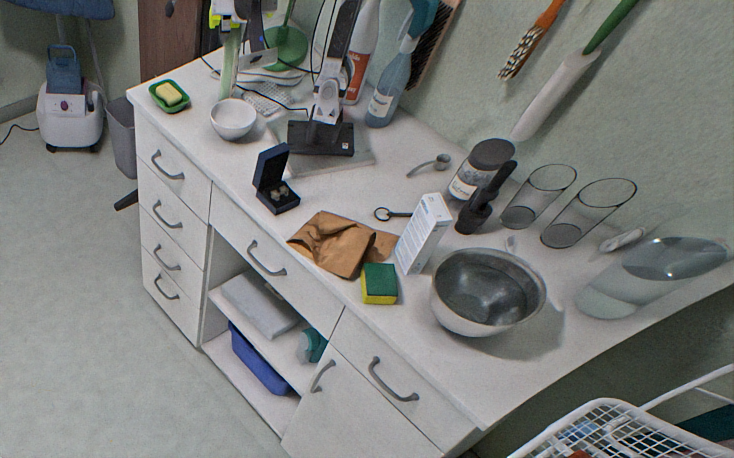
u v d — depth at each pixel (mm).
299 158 1390
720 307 1240
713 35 1136
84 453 1972
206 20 1722
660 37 1164
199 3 1674
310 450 1732
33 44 2696
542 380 1092
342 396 1426
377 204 1329
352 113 1489
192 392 2097
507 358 1117
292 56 1566
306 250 1257
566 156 1276
